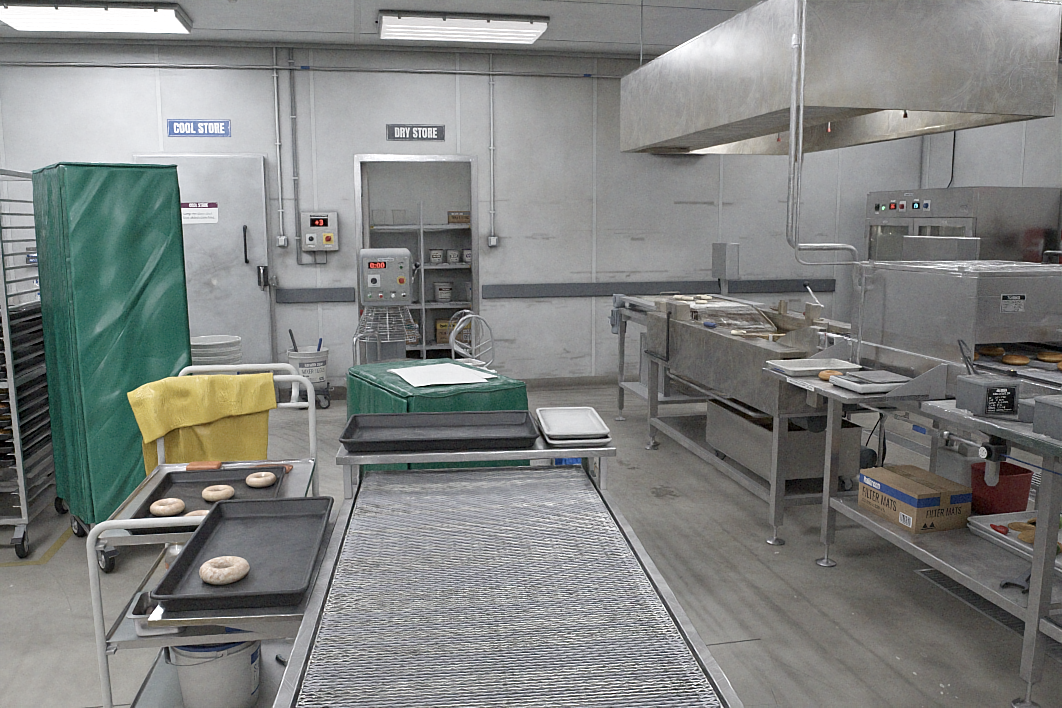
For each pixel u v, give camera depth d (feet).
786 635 10.167
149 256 11.919
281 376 8.951
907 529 10.691
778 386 12.691
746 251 25.982
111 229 11.535
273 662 8.448
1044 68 11.557
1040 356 9.798
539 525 5.898
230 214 22.545
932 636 10.074
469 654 4.116
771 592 11.372
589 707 3.648
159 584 4.794
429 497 6.493
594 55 24.060
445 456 6.500
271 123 22.697
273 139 22.769
